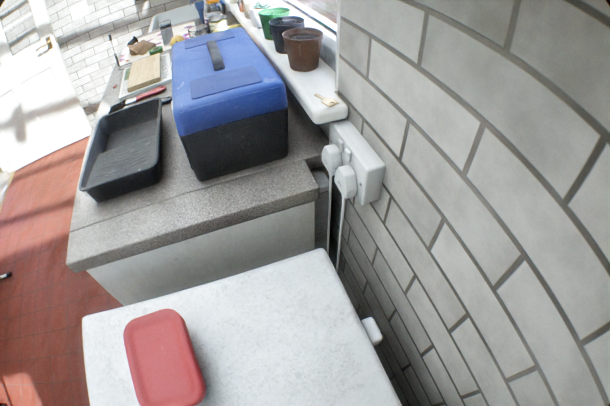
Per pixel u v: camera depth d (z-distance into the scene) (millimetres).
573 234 191
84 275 1479
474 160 298
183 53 662
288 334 489
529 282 253
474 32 232
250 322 503
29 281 1421
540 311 240
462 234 351
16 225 1717
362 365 450
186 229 564
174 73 592
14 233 1667
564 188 193
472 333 366
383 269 623
